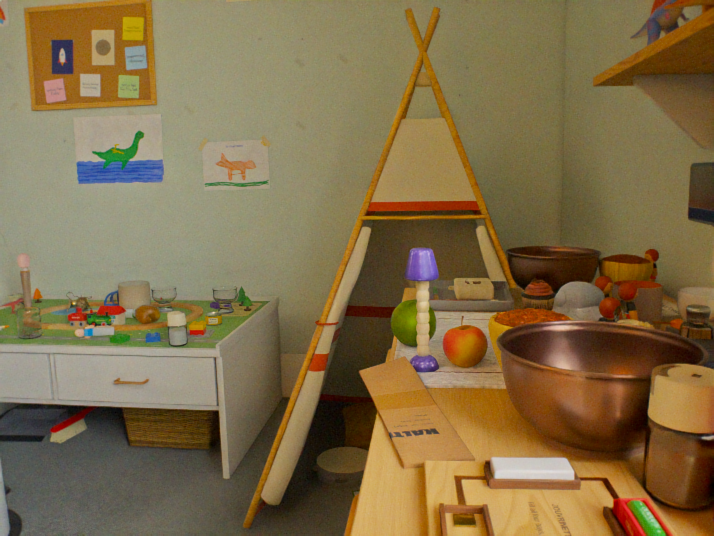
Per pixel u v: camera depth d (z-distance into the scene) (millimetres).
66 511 1817
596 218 1967
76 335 2064
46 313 2499
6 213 2810
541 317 741
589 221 2054
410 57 2479
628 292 931
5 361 2039
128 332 2166
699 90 1125
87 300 2538
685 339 616
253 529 1718
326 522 1748
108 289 2804
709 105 1127
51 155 2737
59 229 2788
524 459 521
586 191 2092
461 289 1285
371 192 1858
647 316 986
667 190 1368
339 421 2474
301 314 2707
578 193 2207
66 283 2826
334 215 2620
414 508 496
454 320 1111
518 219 2527
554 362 702
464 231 2209
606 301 827
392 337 2443
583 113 2125
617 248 1744
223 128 2621
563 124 2446
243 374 2171
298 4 2501
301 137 2585
